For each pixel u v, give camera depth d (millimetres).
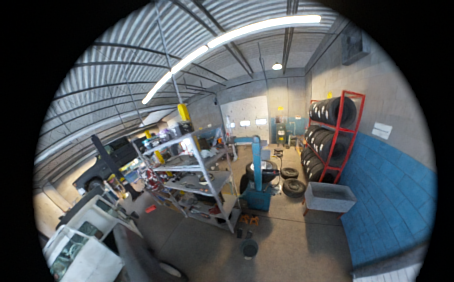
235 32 654
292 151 4525
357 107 775
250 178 1926
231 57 1951
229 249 1630
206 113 5882
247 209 2298
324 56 905
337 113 1254
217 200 1189
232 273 1284
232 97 4680
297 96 3472
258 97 4229
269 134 5534
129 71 909
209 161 997
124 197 4003
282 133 4694
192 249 1701
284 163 3671
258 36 1006
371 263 458
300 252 1301
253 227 1905
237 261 1435
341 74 770
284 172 2877
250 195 1972
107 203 1293
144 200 3523
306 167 2398
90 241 480
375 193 679
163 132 856
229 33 681
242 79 3744
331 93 1383
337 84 1034
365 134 783
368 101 504
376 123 510
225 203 1750
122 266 744
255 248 1558
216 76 3287
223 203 1759
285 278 1061
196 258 1547
